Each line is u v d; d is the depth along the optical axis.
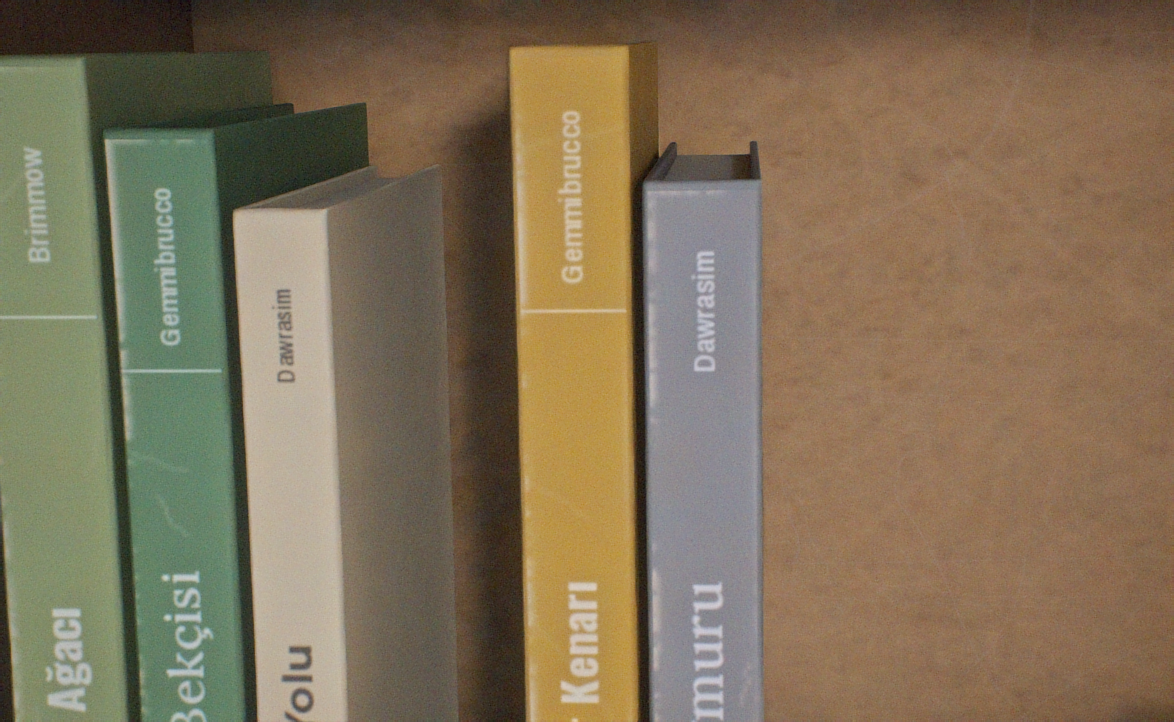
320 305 0.365
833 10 0.521
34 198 0.365
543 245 0.358
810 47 0.523
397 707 0.432
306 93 0.539
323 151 0.450
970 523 0.544
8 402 0.373
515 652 0.564
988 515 0.543
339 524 0.374
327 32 0.535
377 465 0.409
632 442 0.365
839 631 0.553
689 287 0.357
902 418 0.540
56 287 0.368
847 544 0.548
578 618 0.372
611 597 0.370
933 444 0.541
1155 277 0.526
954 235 0.529
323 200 0.421
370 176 0.481
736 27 0.524
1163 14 0.513
